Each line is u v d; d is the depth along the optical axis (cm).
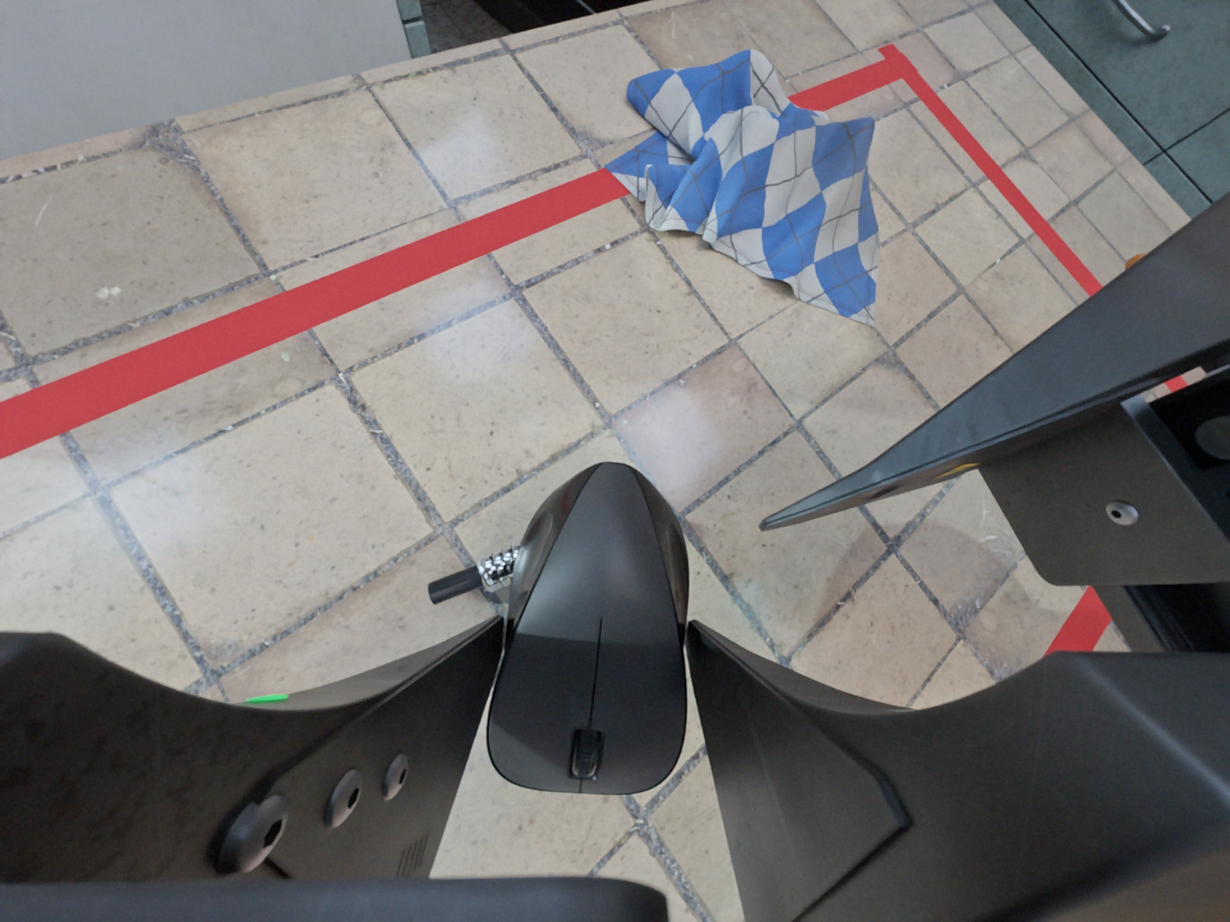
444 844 16.4
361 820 5.8
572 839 17.3
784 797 6.7
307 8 28.1
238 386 18.9
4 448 16.4
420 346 21.1
